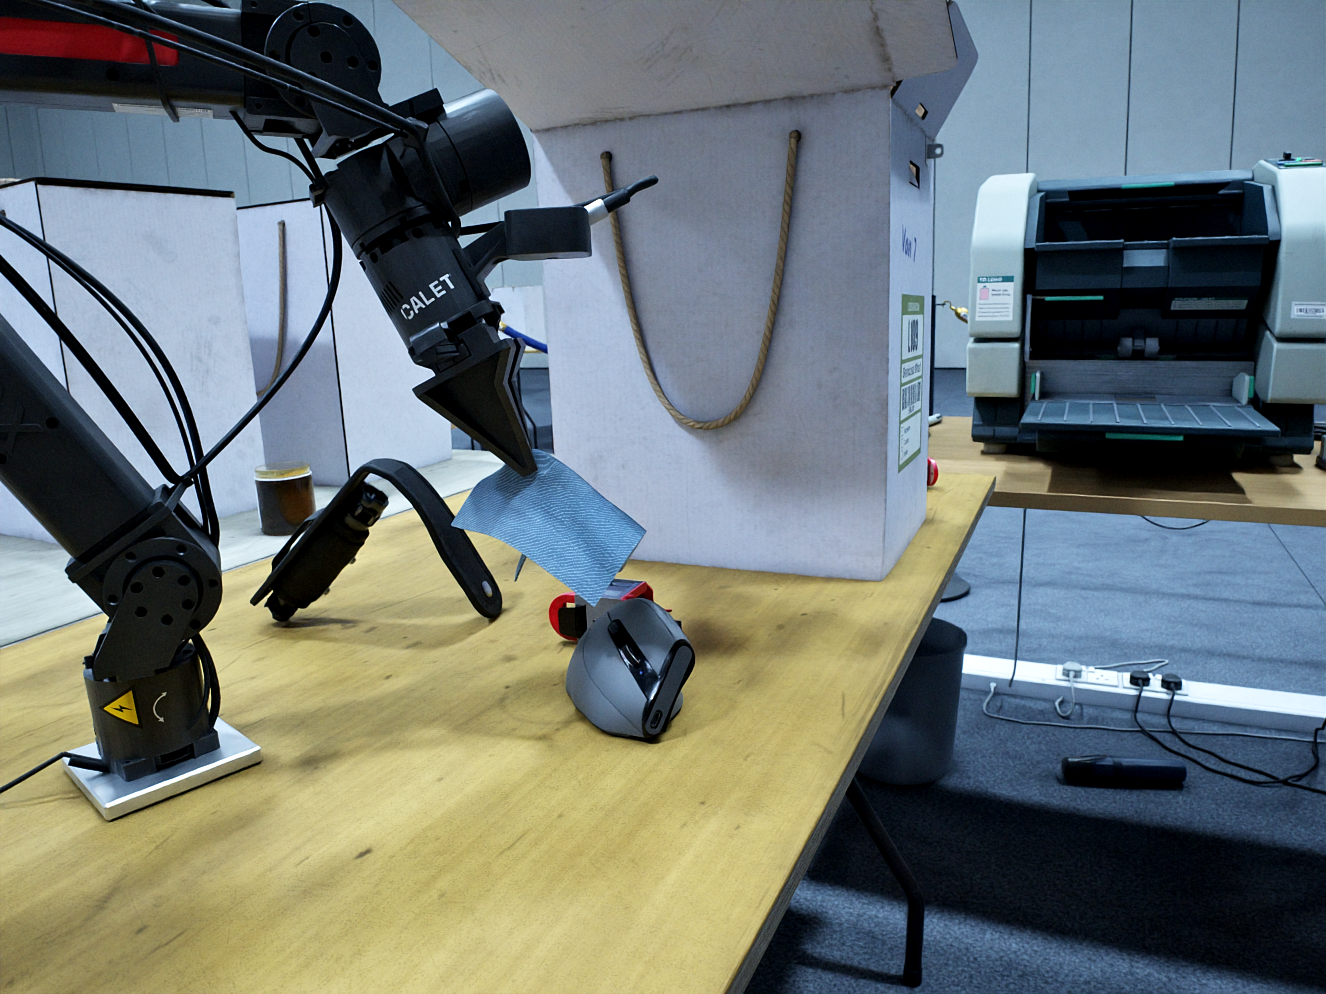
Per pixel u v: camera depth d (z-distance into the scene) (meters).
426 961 0.356
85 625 0.766
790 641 0.679
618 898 0.392
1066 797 1.796
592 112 0.803
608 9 0.651
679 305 0.827
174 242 1.073
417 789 0.487
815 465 0.809
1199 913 1.430
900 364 0.814
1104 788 1.820
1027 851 1.628
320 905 0.391
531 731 0.551
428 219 0.515
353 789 0.489
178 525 0.475
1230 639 2.546
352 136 0.469
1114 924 1.420
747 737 0.533
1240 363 1.455
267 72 0.454
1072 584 3.088
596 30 0.678
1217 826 1.664
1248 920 1.404
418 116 0.508
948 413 7.460
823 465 0.806
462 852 0.429
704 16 0.647
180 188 1.074
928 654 2.021
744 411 0.824
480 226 0.548
